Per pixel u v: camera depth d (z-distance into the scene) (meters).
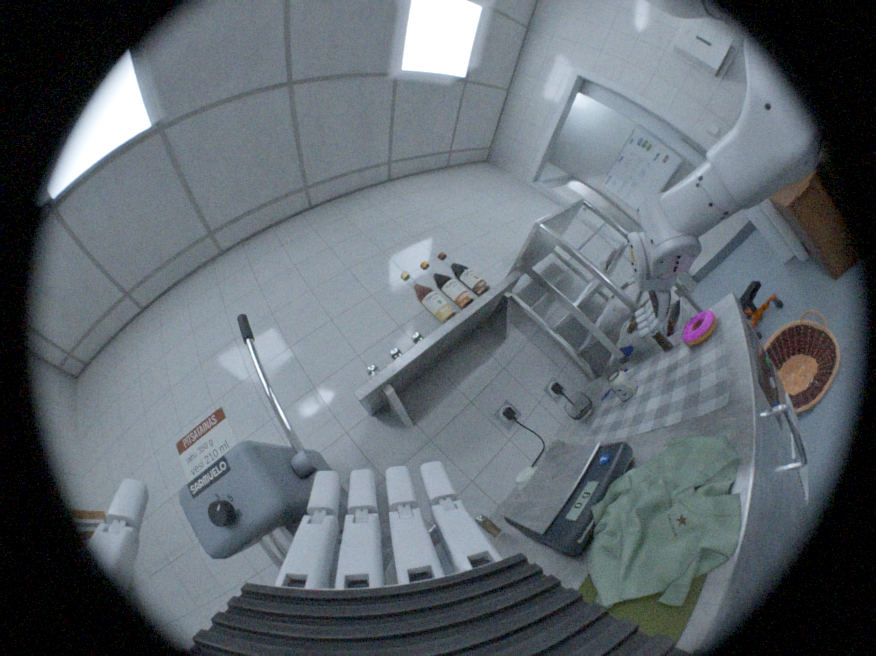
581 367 0.999
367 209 1.302
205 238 0.818
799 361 0.376
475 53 0.979
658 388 0.440
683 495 0.169
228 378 0.685
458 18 0.694
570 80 1.061
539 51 1.022
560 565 0.260
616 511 0.253
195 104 0.372
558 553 0.291
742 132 0.078
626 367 0.689
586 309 1.201
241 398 0.666
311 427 0.686
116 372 0.489
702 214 0.175
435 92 1.122
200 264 0.876
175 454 0.475
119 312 0.541
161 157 0.401
